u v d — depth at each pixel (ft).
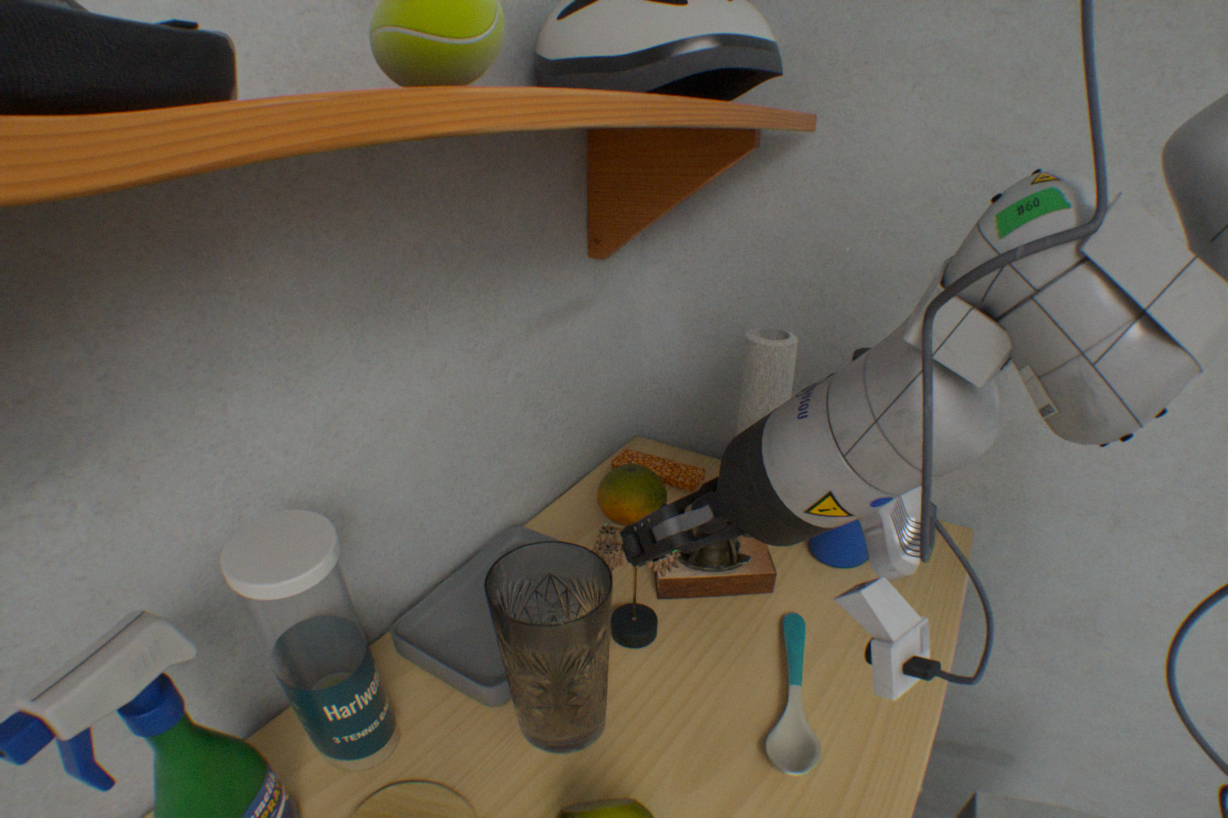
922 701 1.557
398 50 0.777
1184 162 0.517
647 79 1.495
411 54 0.780
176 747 0.860
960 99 1.877
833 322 2.442
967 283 0.629
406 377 1.759
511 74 1.810
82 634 0.990
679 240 2.661
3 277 0.789
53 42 0.384
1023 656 2.455
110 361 0.987
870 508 0.968
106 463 1.009
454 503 2.061
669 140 2.071
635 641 1.788
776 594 2.019
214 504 1.269
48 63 0.382
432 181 1.665
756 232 2.472
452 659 1.683
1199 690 2.022
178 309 1.106
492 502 2.245
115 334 0.986
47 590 0.924
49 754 0.959
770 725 1.529
